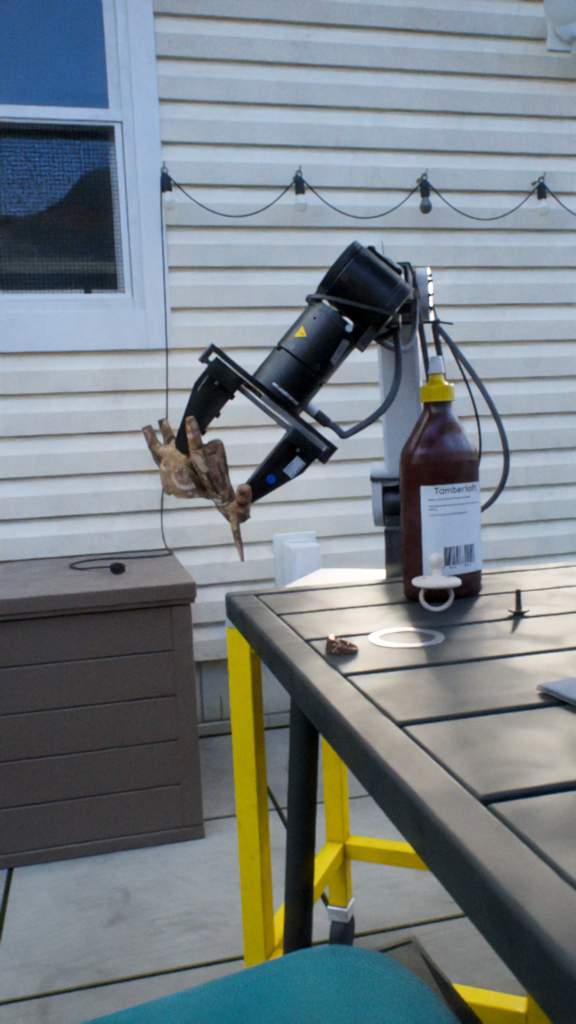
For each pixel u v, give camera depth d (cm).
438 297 256.9
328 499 255.2
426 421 80.3
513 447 266.6
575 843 33.3
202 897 163.5
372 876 168.2
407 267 93.7
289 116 242.8
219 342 242.6
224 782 217.3
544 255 263.9
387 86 248.1
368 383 255.2
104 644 179.3
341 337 75.1
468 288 258.9
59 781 179.3
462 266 258.6
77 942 150.7
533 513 270.1
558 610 74.5
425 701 51.5
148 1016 60.3
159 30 232.3
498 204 259.4
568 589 83.6
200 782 186.3
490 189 258.1
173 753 184.6
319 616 76.7
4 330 228.5
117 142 233.0
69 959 145.9
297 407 76.4
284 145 243.2
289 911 90.1
